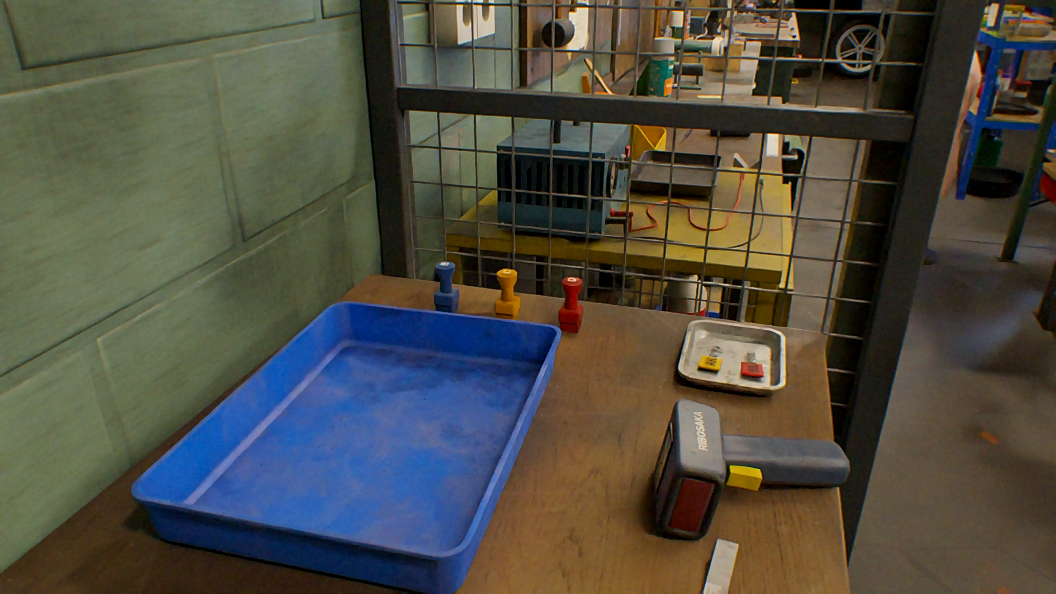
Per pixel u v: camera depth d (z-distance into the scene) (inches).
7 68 20.46
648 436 27.88
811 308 115.94
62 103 22.11
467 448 27.17
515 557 22.42
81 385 24.06
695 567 22.05
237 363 31.63
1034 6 294.58
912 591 65.54
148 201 25.76
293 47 32.57
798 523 23.71
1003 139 214.00
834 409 40.24
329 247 37.57
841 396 39.82
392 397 30.22
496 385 31.02
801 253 136.30
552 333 31.56
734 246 42.73
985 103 155.43
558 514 24.10
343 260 39.12
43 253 22.13
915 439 85.49
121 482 25.55
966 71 30.63
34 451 22.71
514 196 39.69
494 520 23.85
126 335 25.62
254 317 32.37
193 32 26.78
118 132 24.18
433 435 27.89
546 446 27.34
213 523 21.78
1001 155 198.11
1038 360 101.51
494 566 22.10
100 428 25.03
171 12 25.67
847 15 314.87
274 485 25.34
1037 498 76.43
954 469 80.63
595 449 27.17
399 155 39.94
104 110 23.56
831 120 33.08
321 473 25.91
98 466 25.15
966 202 162.67
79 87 22.60
